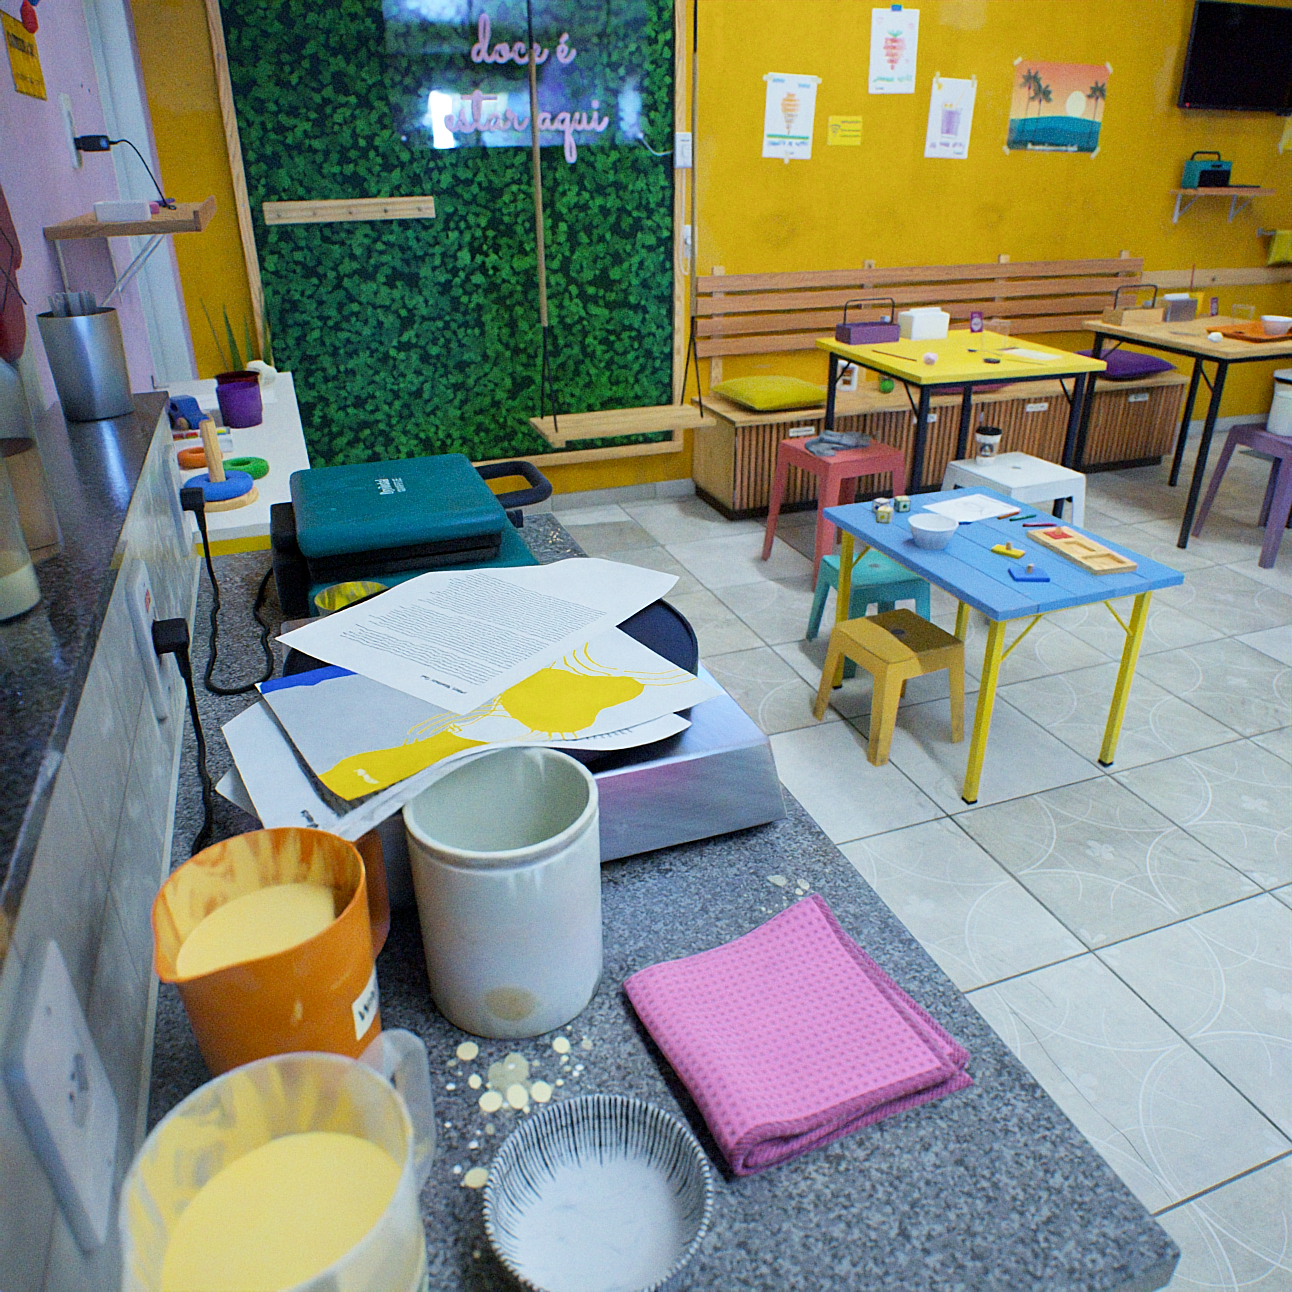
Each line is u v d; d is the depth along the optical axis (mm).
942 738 2565
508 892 537
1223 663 2916
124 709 690
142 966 611
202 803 807
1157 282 4759
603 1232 475
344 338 3620
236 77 3167
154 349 3183
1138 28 4189
